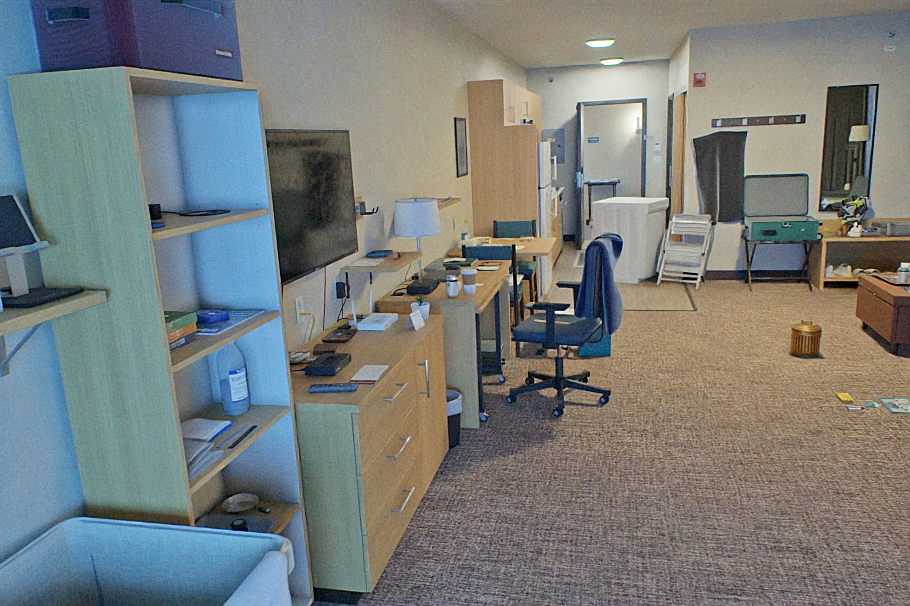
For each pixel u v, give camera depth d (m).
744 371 4.717
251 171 2.100
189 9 1.726
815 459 3.437
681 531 2.876
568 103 10.380
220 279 2.211
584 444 3.724
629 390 4.471
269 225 2.129
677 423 3.934
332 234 3.014
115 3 1.512
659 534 2.862
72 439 1.773
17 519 1.612
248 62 2.603
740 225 7.425
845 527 2.849
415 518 3.072
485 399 4.434
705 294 6.952
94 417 1.719
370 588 2.462
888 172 6.996
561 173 10.641
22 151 1.586
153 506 1.743
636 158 12.198
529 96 8.162
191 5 1.673
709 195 7.290
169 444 1.687
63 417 1.744
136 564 1.669
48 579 1.618
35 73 1.533
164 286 2.069
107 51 1.533
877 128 6.927
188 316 1.840
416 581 2.632
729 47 7.052
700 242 7.556
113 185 1.554
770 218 7.190
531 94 8.349
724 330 5.690
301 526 2.364
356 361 2.759
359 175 3.729
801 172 7.173
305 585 2.419
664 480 3.301
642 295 7.037
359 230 3.735
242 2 2.558
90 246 1.605
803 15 6.544
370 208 3.899
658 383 4.570
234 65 1.919
